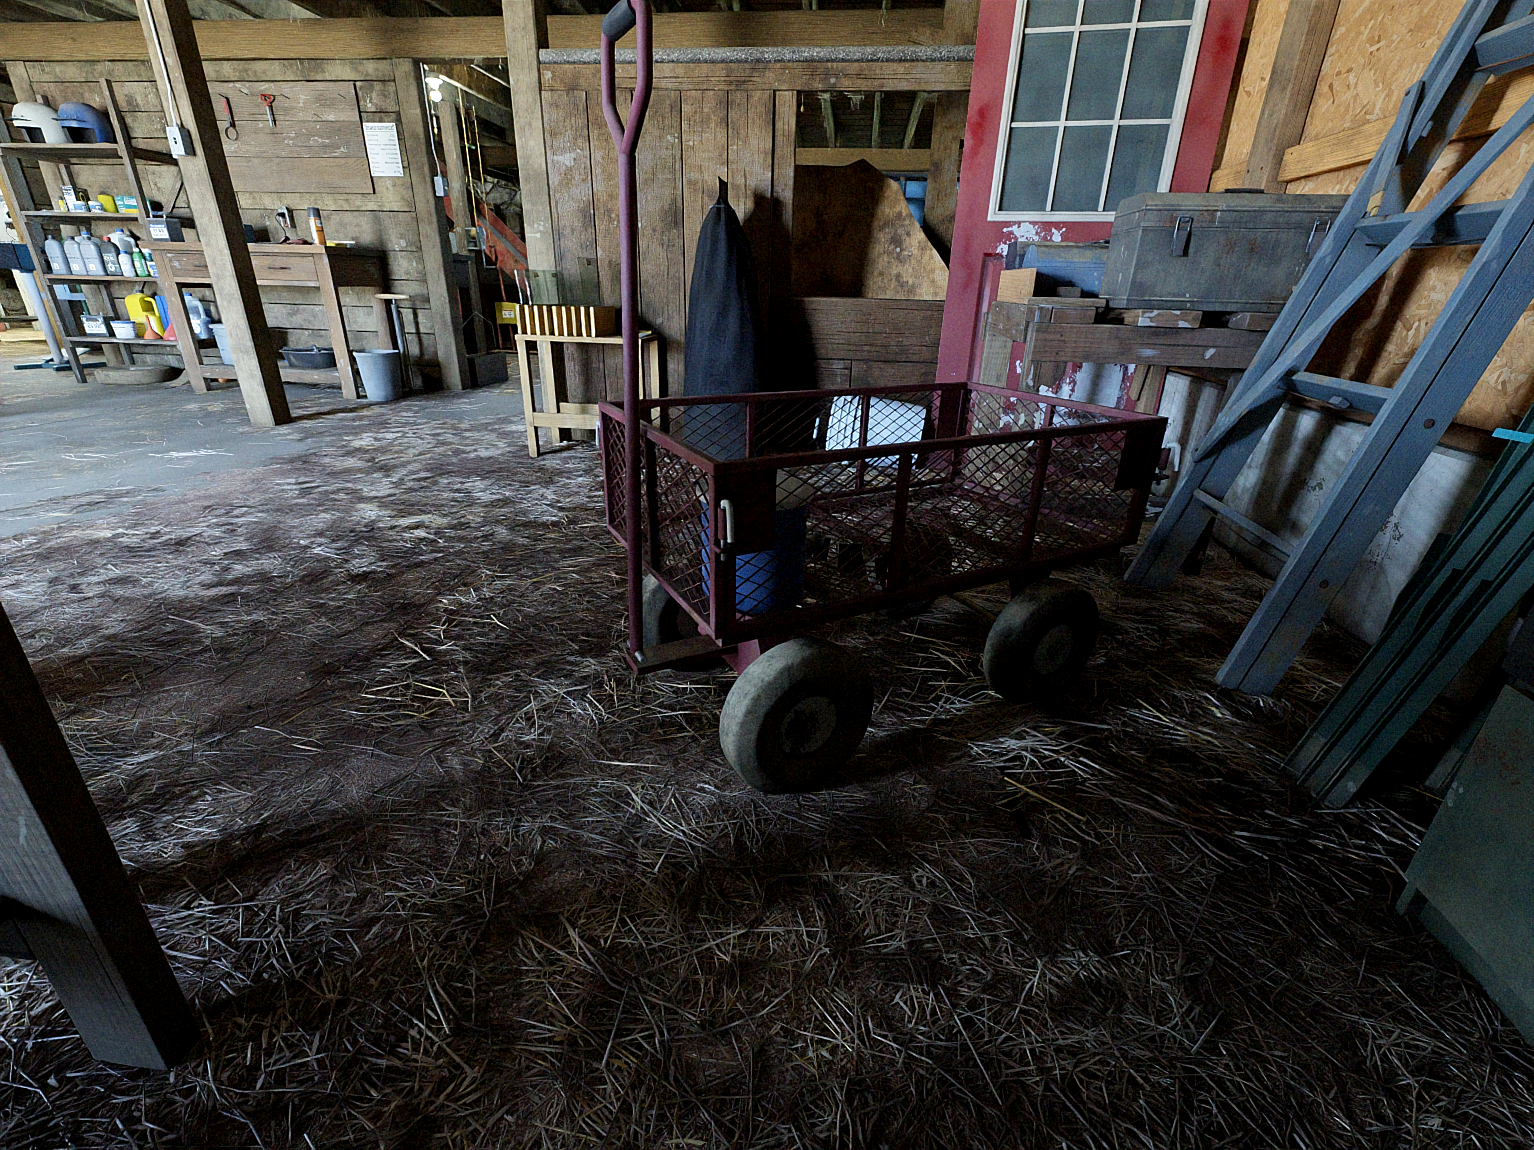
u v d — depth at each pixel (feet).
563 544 6.755
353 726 3.997
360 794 3.478
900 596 3.344
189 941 2.696
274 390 11.501
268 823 3.280
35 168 19.301
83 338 14.830
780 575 3.137
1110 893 3.024
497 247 22.041
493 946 2.709
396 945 2.691
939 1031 2.444
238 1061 2.292
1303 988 2.631
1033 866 3.154
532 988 2.545
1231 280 5.260
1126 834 3.356
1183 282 5.310
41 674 4.417
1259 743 3.906
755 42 12.302
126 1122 2.121
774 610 3.191
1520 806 2.439
